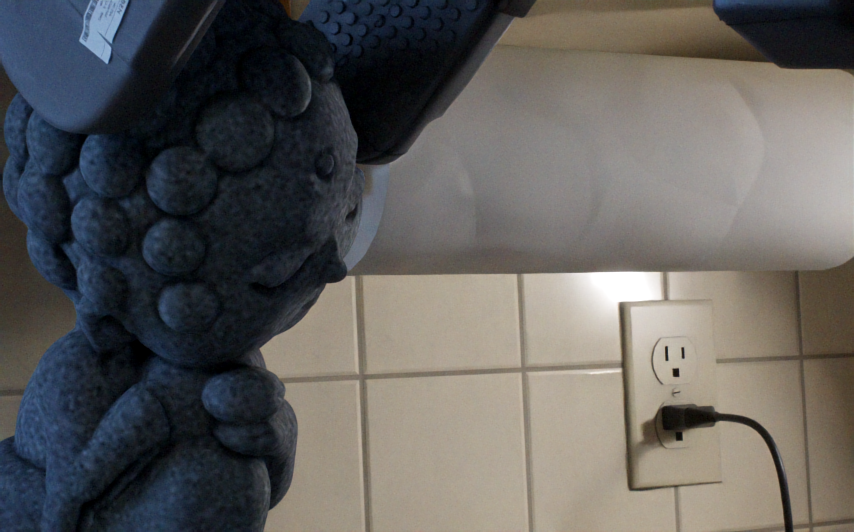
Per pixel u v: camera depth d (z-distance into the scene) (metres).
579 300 1.058
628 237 0.796
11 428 0.879
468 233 0.751
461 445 1.009
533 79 0.767
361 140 0.387
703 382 1.095
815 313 1.152
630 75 0.799
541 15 0.962
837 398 1.156
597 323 1.064
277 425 0.357
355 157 0.357
